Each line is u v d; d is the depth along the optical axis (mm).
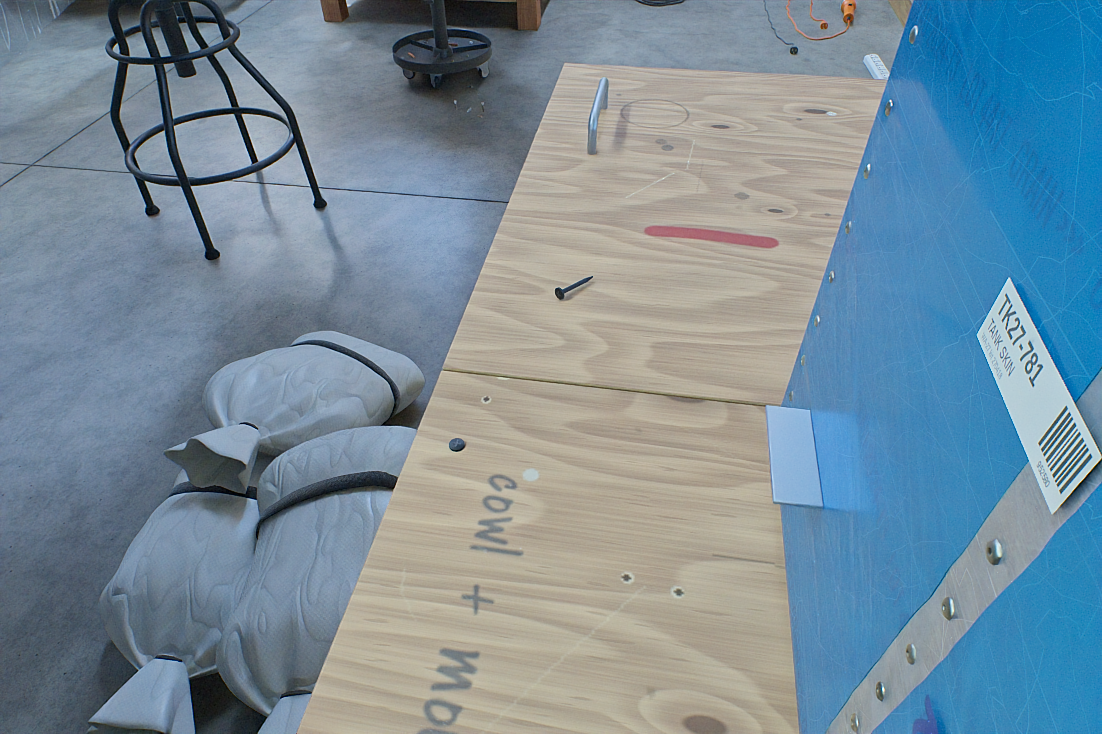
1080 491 136
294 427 1119
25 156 2260
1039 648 143
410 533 419
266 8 3341
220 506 1064
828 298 338
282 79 2700
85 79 2727
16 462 1338
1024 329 160
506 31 3061
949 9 227
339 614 814
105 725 943
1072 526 137
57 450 1358
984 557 169
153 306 1682
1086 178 145
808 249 628
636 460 457
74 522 1237
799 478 319
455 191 2060
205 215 1982
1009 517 160
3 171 2188
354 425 1159
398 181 2108
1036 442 151
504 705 347
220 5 3385
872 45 2878
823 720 276
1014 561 156
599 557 406
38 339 1599
